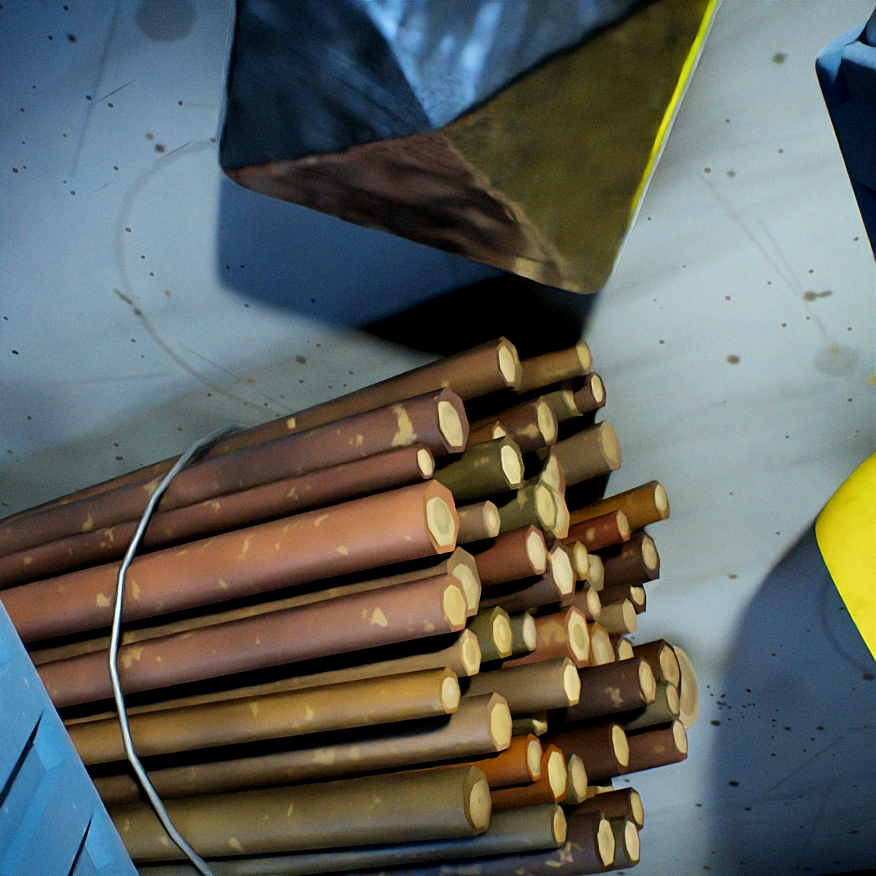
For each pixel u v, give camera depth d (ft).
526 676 0.918
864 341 0.975
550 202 0.823
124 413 1.178
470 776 0.876
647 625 1.252
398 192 0.838
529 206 0.823
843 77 0.205
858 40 0.204
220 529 0.979
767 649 1.244
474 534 0.890
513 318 1.020
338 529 0.883
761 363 1.007
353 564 0.884
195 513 0.986
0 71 0.947
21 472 1.263
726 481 1.101
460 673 0.882
